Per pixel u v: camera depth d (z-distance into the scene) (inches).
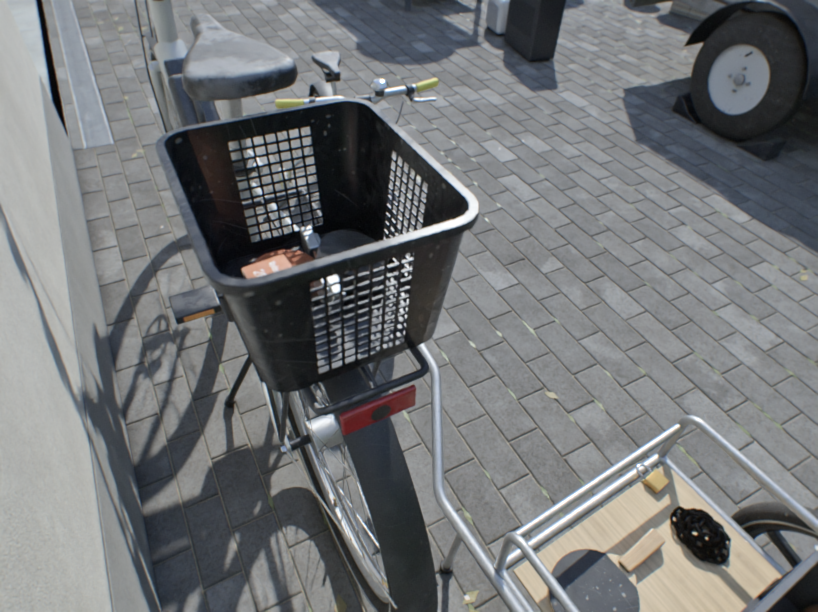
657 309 71.89
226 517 50.35
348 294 26.89
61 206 63.96
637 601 36.49
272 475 53.32
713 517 41.47
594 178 94.73
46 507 28.65
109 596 33.63
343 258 17.94
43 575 25.48
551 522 50.99
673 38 146.58
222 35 29.53
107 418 49.32
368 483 26.21
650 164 98.63
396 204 26.24
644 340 67.85
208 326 66.91
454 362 64.26
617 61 133.40
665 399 61.55
